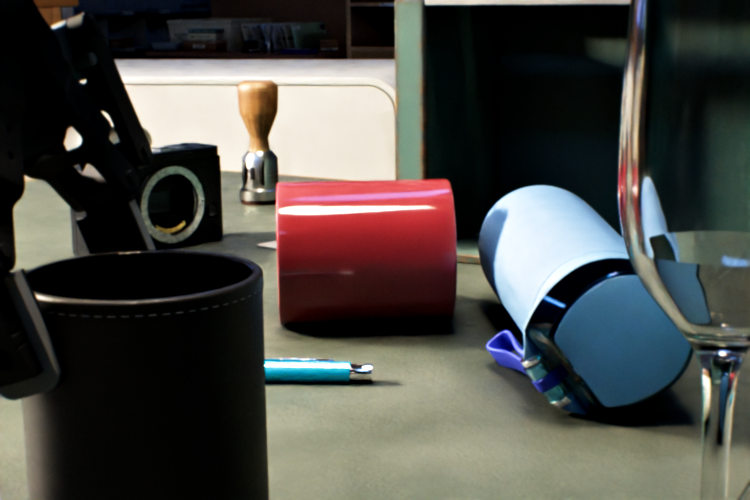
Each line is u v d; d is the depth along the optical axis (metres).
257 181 1.175
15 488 0.524
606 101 0.965
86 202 0.481
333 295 0.731
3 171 0.401
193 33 5.397
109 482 0.414
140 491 0.414
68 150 0.462
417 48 0.913
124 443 0.411
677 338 0.576
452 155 0.960
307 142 1.653
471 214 0.995
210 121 1.678
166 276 0.478
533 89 0.993
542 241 0.659
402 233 0.726
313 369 0.652
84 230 0.483
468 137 0.978
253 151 1.178
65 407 0.413
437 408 0.614
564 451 0.556
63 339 0.408
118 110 0.486
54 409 0.416
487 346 0.677
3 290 0.401
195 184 0.992
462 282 0.868
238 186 1.289
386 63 1.885
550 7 0.974
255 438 0.437
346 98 1.630
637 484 0.519
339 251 0.724
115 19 7.258
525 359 0.594
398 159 0.938
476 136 0.989
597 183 0.981
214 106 1.673
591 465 0.540
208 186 1.004
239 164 1.681
